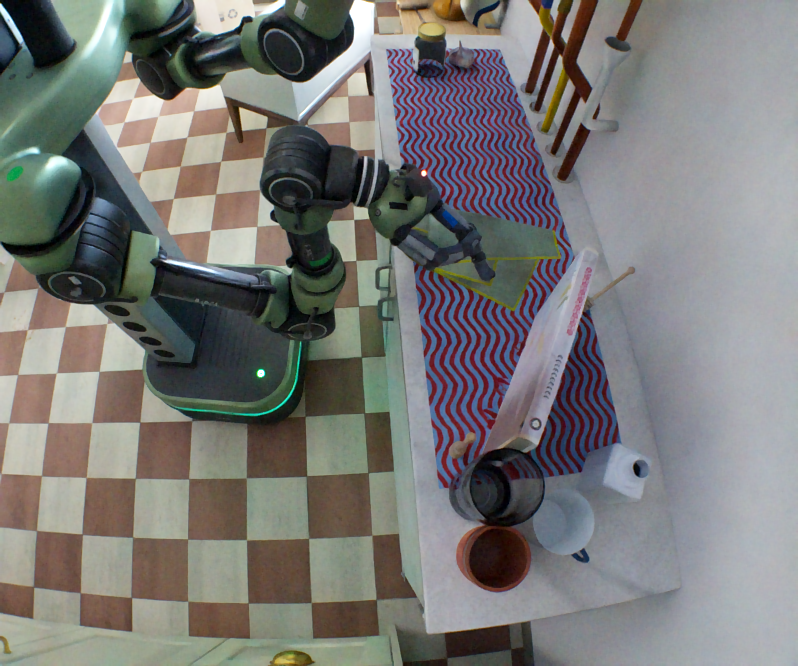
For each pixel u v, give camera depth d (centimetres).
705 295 50.3
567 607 53.1
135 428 150.5
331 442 149.4
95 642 94.9
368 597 129.7
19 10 42.3
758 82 36.6
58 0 58.1
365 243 180.7
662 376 60.4
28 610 122.9
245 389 130.0
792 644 33.1
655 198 58.8
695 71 45.8
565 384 65.6
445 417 63.8
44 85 47.7
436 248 51.4
